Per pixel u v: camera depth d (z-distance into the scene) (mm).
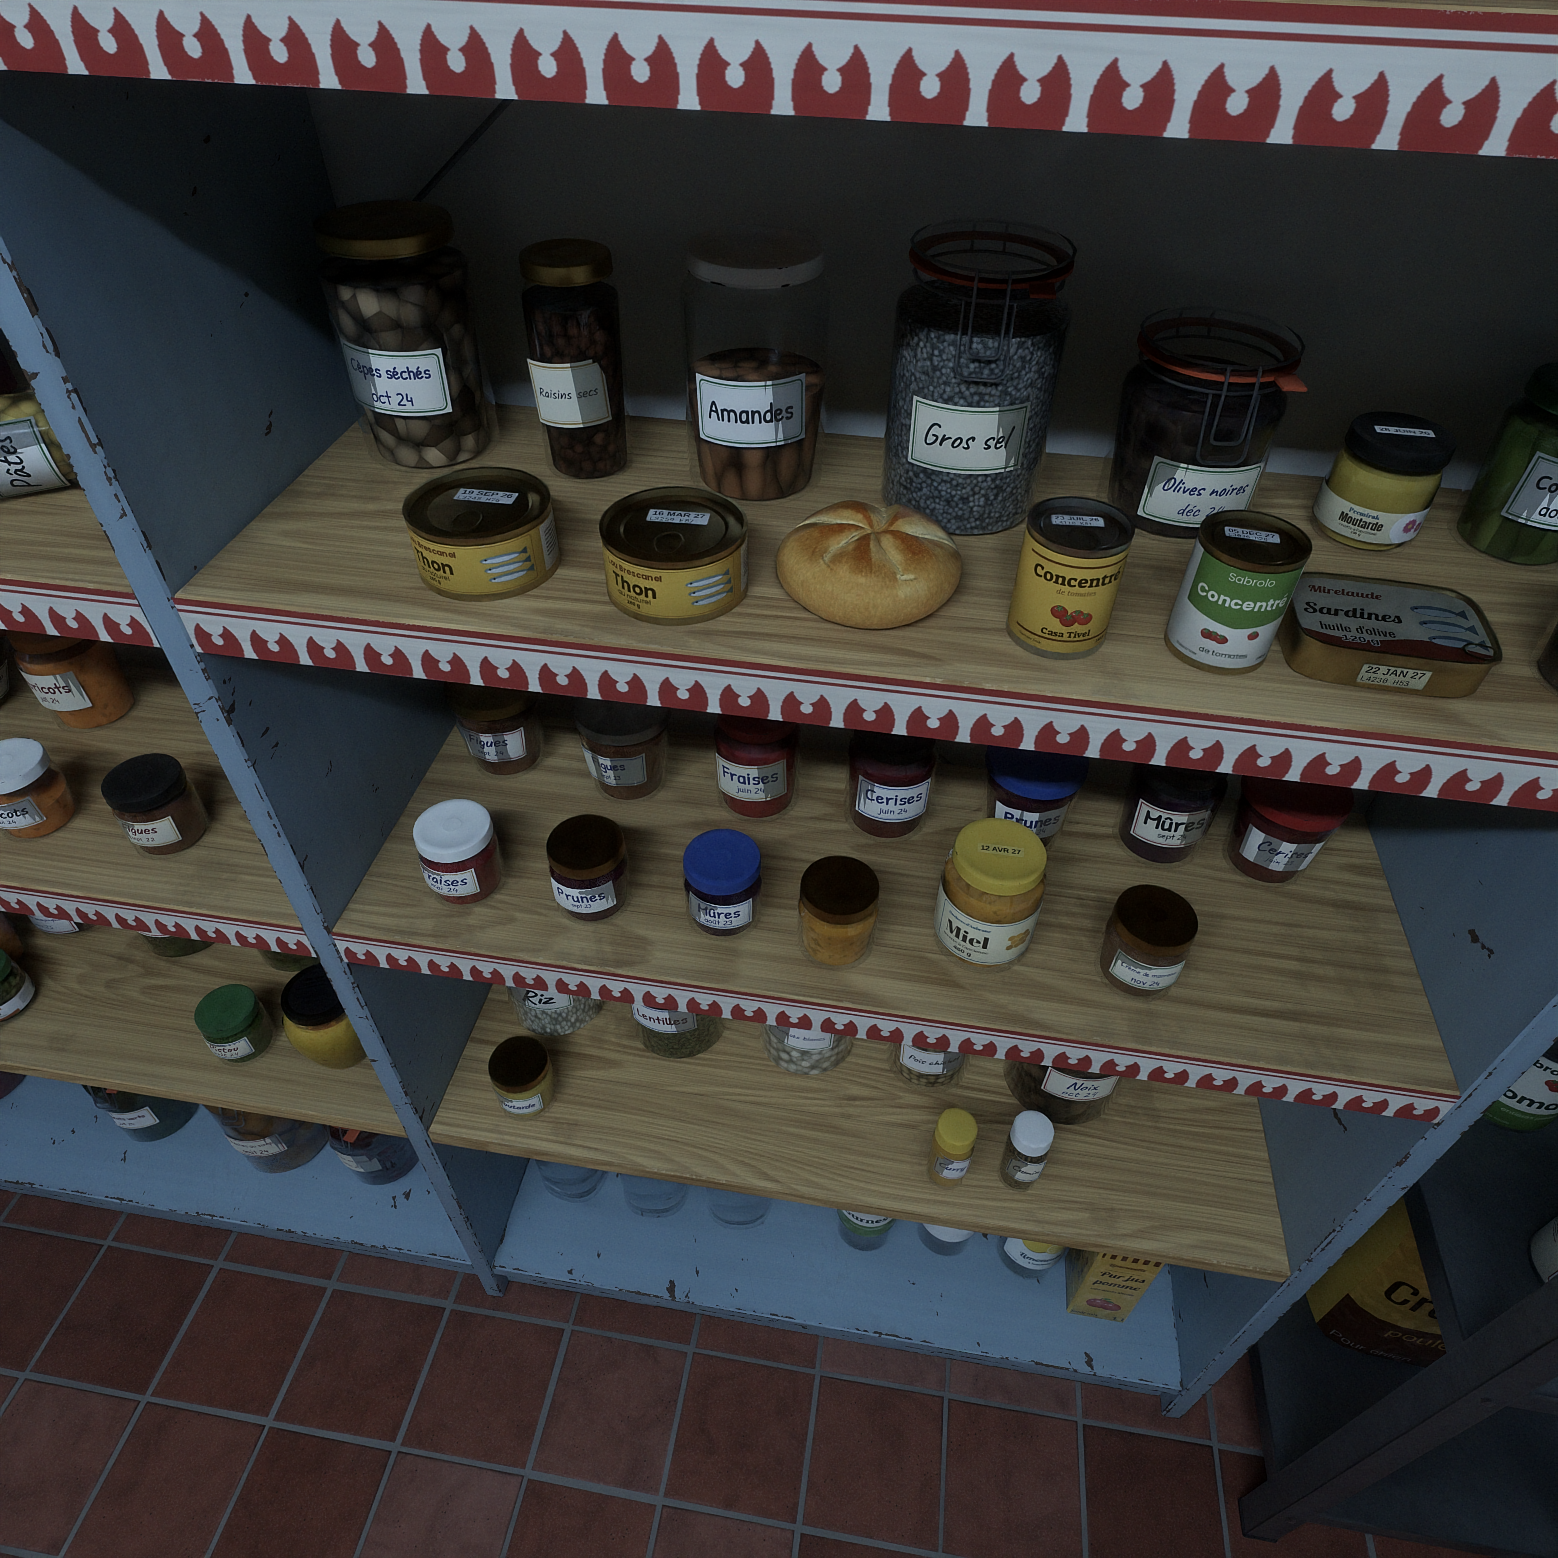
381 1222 1347
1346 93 354
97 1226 1435
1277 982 804
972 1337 1260
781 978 798
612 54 380
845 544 583
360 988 884
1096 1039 764
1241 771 565
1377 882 880
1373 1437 953
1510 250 634
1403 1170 814
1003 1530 1203
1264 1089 770
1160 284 678
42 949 1215
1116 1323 1274
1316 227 642
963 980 800
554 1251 1325
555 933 825
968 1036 783
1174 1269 1308
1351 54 347
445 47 387
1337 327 679
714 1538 1192
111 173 523
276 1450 1247
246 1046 1089
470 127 679
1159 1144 1064
